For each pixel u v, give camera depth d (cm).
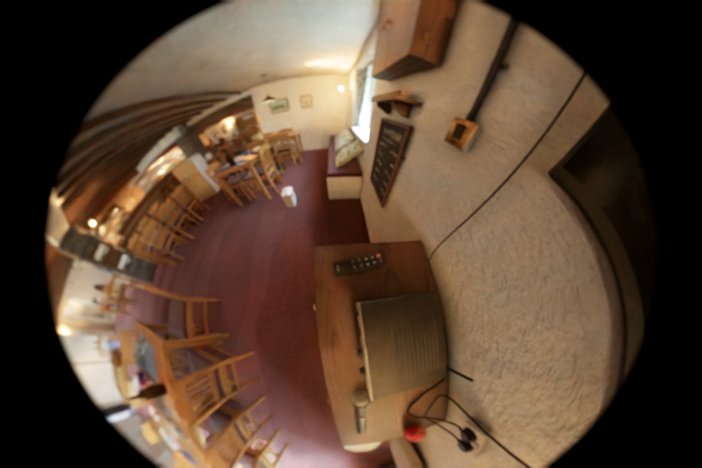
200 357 33.4
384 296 36.6
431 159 31.4
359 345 29.5
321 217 149.9
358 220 150.5
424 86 14.2
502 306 15.1
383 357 21.8
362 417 14.5
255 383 57.9
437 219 36.8
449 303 32.5
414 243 46.1
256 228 138.6
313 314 100.5
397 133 42.1
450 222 31.1
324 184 183.7
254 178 119.9
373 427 13.4
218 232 133.1
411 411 16.6
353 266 38.2
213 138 317.1
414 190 46.9
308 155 249.5
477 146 14.5
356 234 140.8
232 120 279.1
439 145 25.4
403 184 54.5
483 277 21.3
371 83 71.9
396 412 16.9
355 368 26.0
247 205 158.7
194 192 138.1
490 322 17.1
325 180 189.6
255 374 63.6
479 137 12.7
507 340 11.3
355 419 15.7
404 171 50.2
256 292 103.7
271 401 49.9
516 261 13.1
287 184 183.5
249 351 74.9
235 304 94.7
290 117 167.3
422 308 27.4
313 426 38.7
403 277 39.7
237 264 114.8
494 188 15.3
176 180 118.0
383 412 17.3
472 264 24.7
